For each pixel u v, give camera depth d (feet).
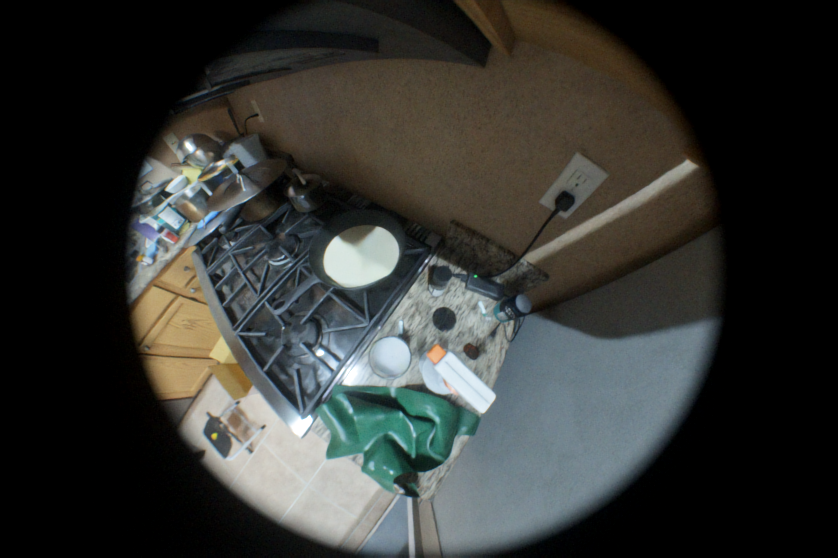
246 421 1.966
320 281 1.005
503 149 0.760
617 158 0.449
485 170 0.919
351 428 0.692
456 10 0.179
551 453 0.485
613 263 0.797
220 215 1.375
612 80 0.259
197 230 1.244
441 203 1.335
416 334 1.173
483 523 0.376
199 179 1.223
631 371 0.415
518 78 0.451
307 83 0.853
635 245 0.626
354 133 1.148
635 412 0.298
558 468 0.395
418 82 0.652
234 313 1.018
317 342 1.042
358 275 1.221
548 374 0.908
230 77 0.222
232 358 2.344
